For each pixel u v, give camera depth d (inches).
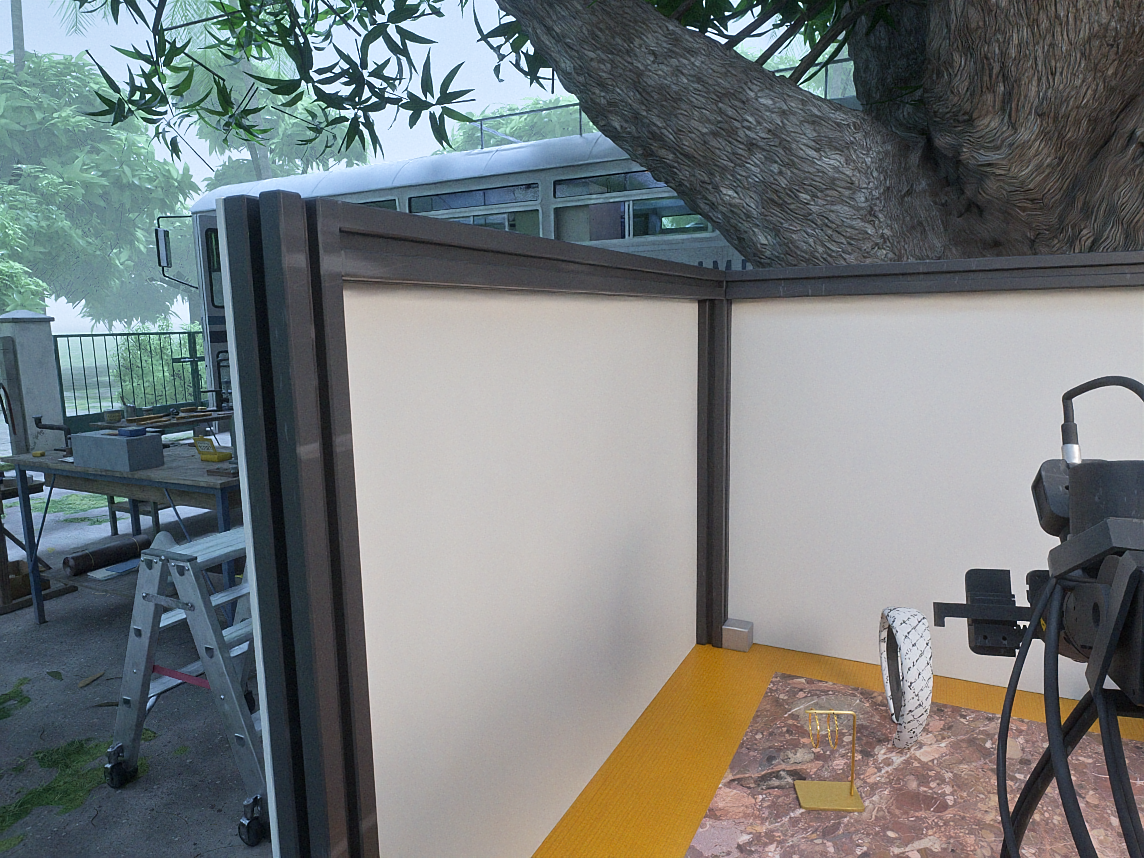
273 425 15.39
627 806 30.53
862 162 59.64
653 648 38.69
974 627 20.62
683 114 67.84
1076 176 48.79
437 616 21.78
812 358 41.61
